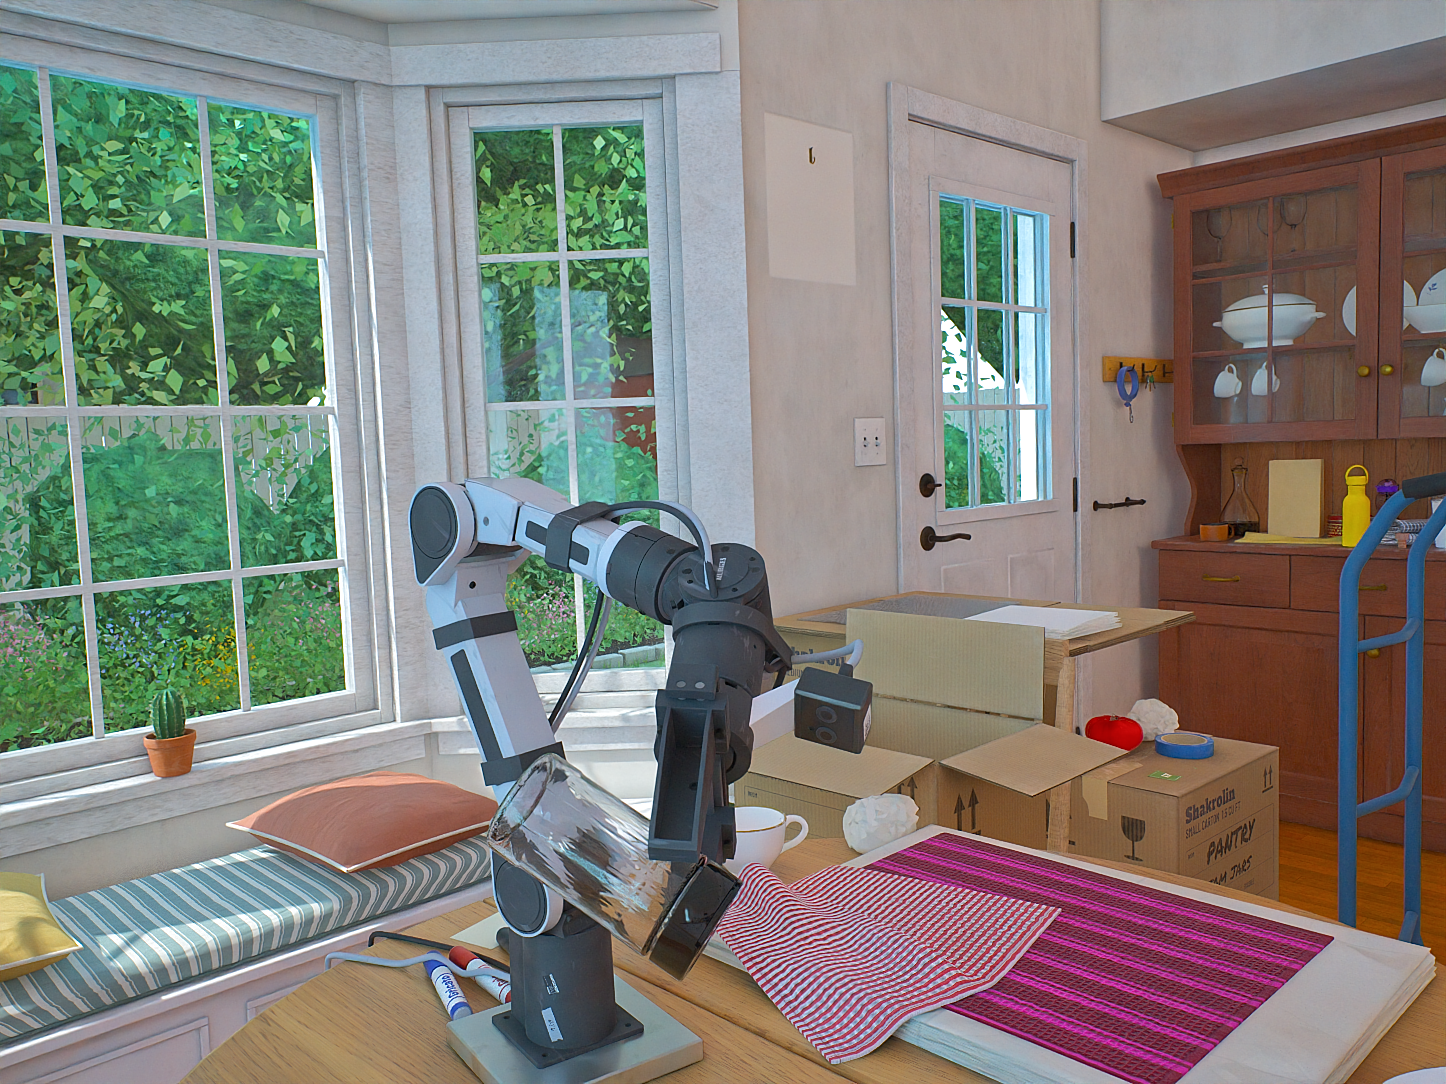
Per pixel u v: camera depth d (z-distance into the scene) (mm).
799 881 1156
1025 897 1099
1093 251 3564
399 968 1051
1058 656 1923
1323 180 3414
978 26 3097
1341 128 3679
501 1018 908
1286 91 3324
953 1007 893
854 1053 872
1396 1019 894
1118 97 3517
